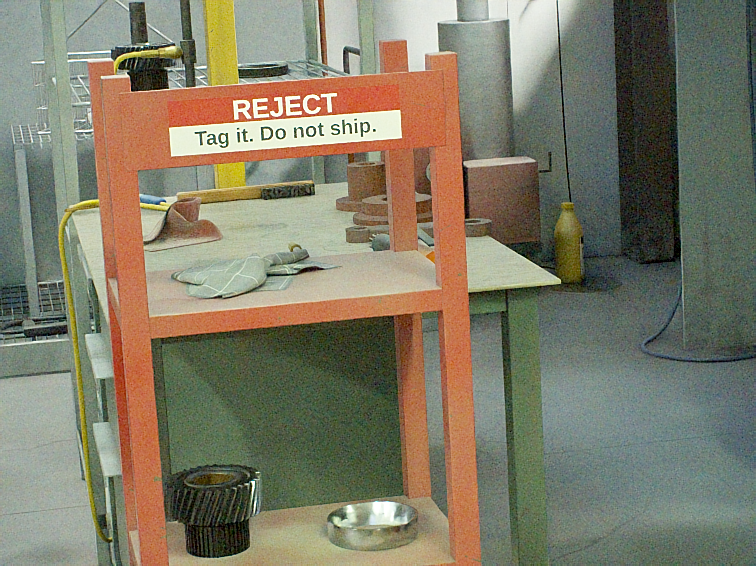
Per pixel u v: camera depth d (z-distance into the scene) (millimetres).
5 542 4658
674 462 4999
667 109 7563
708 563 4240
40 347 6341
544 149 7743
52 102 4949
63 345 6355
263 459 3723
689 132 6081
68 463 5306
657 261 7665
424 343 6503
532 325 3056
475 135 7214
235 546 2739
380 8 7512
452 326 2600
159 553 2574
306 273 2752
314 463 3745
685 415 5437
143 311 2513
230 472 2777
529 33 7648
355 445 3755
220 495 2701
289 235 3567
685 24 6017
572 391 5768
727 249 6175
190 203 3599
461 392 2618
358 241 3443
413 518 2758
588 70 7722
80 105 4218
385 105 2527
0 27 7199
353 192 3822
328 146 2522
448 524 2821
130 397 2529
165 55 4130
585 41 7699
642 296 7055
